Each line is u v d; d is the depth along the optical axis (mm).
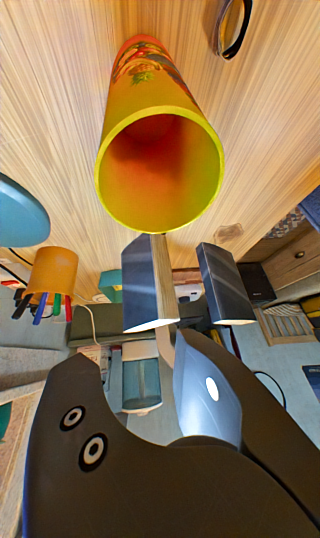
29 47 140
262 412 68
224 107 176
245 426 63
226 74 159
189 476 51
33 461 55
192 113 76
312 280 1608
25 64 146
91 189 237
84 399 71
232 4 134
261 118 189
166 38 140
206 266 350
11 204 225
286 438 61
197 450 56
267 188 268
